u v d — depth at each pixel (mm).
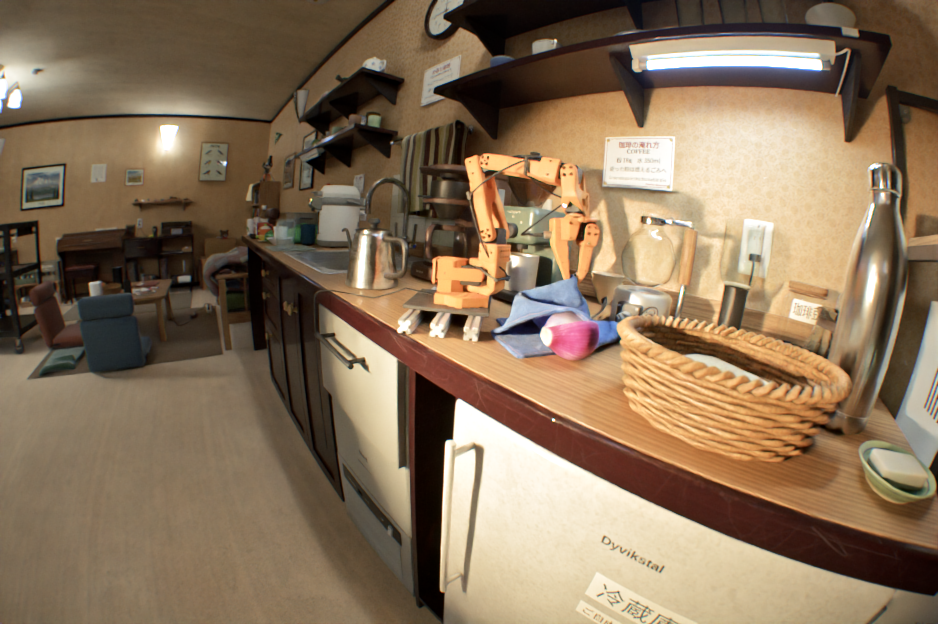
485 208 523
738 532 170
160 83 2048
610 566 267
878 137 333
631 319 352
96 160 2355
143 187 2974
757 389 196
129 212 2898
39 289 1197
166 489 824
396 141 1400
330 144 1709
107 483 687
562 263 485
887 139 317
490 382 356
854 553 96
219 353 2046
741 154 581
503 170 480
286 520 912
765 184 553
